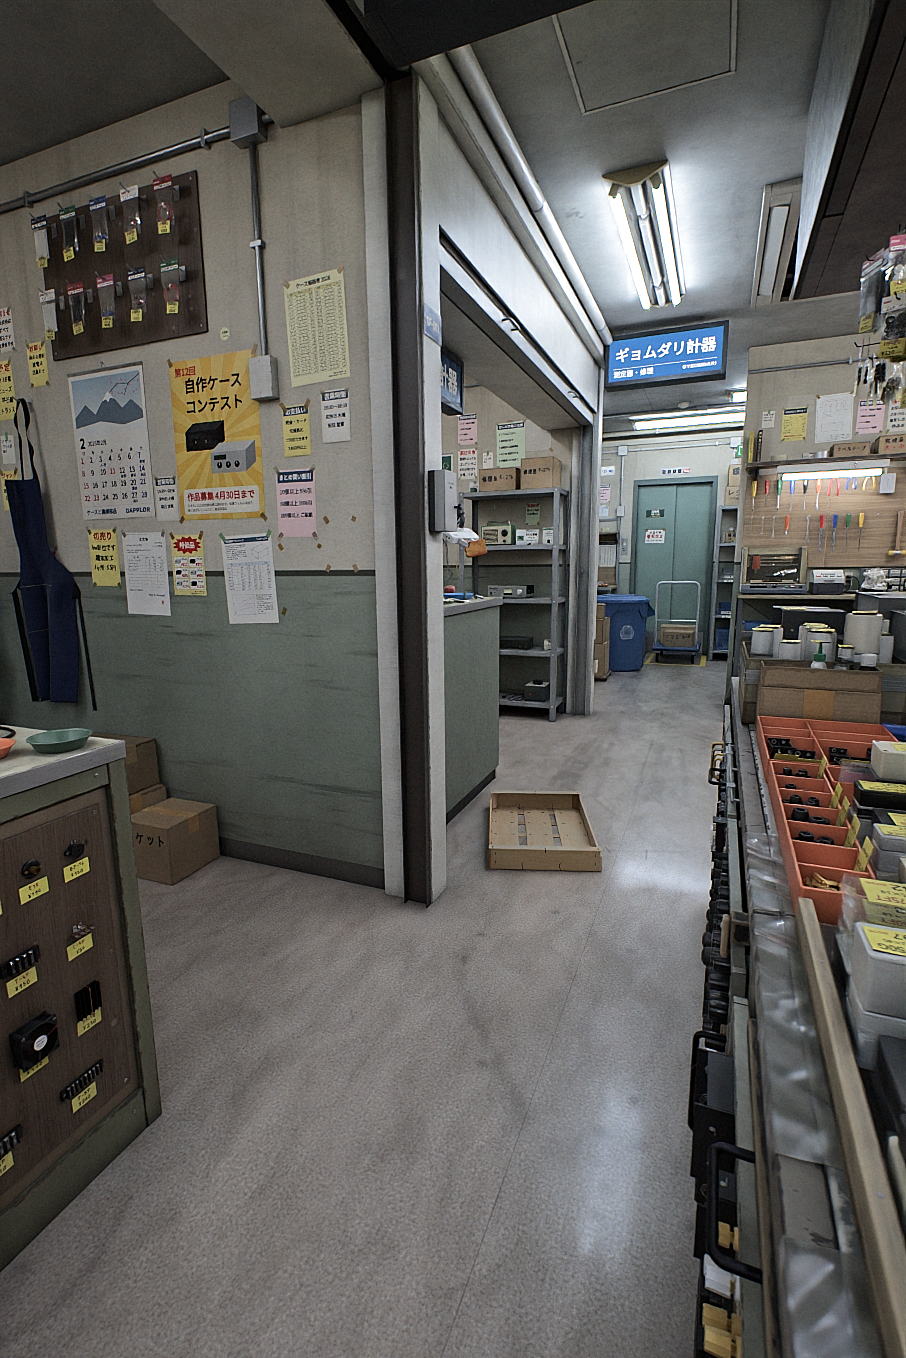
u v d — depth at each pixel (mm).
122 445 2291
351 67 1632
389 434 1858
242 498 2131
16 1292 979
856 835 687
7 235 2337
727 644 7133
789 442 4355
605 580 7708
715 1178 418
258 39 1542
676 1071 1388
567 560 4498
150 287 2117
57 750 1074
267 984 1691
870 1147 337
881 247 1812
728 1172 541
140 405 2229
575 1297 964
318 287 1897
